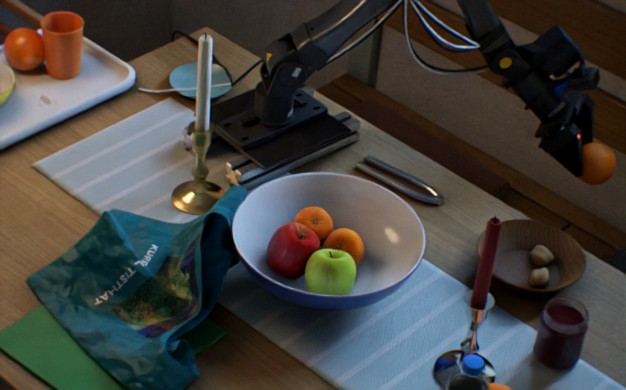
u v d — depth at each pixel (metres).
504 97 2.915
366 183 2.218
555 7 2.695
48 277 2.103
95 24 3.391
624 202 2.807
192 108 2.505
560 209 2.839
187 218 2.261
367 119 2.972
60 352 1.999
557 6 2.691
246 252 2.124
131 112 2.481
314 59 2.307
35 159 2.353
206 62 2.137
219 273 2.086
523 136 2.923
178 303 2.071
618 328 2.139
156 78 2.571
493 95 2.934
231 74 2.601
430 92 3.058
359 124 2.445
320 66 2.314
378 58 3.127
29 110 2.435
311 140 2.376
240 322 2.083
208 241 2.131
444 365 2.034
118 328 2.027
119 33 3.470
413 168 2.417
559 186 2.910
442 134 3.012
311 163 2.405
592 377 2.049
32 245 2.181
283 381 1.995
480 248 2.205
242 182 2.320
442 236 2.279
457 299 2.159
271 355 2.034
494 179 2.841
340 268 2.069
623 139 2.710
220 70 2.581
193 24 3.539
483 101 2.961
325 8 3.181
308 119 2.412
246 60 2.642
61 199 2.275
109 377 1.968
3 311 2.061
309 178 2.223
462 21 2.878
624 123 2.693
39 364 1.977
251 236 2.158
